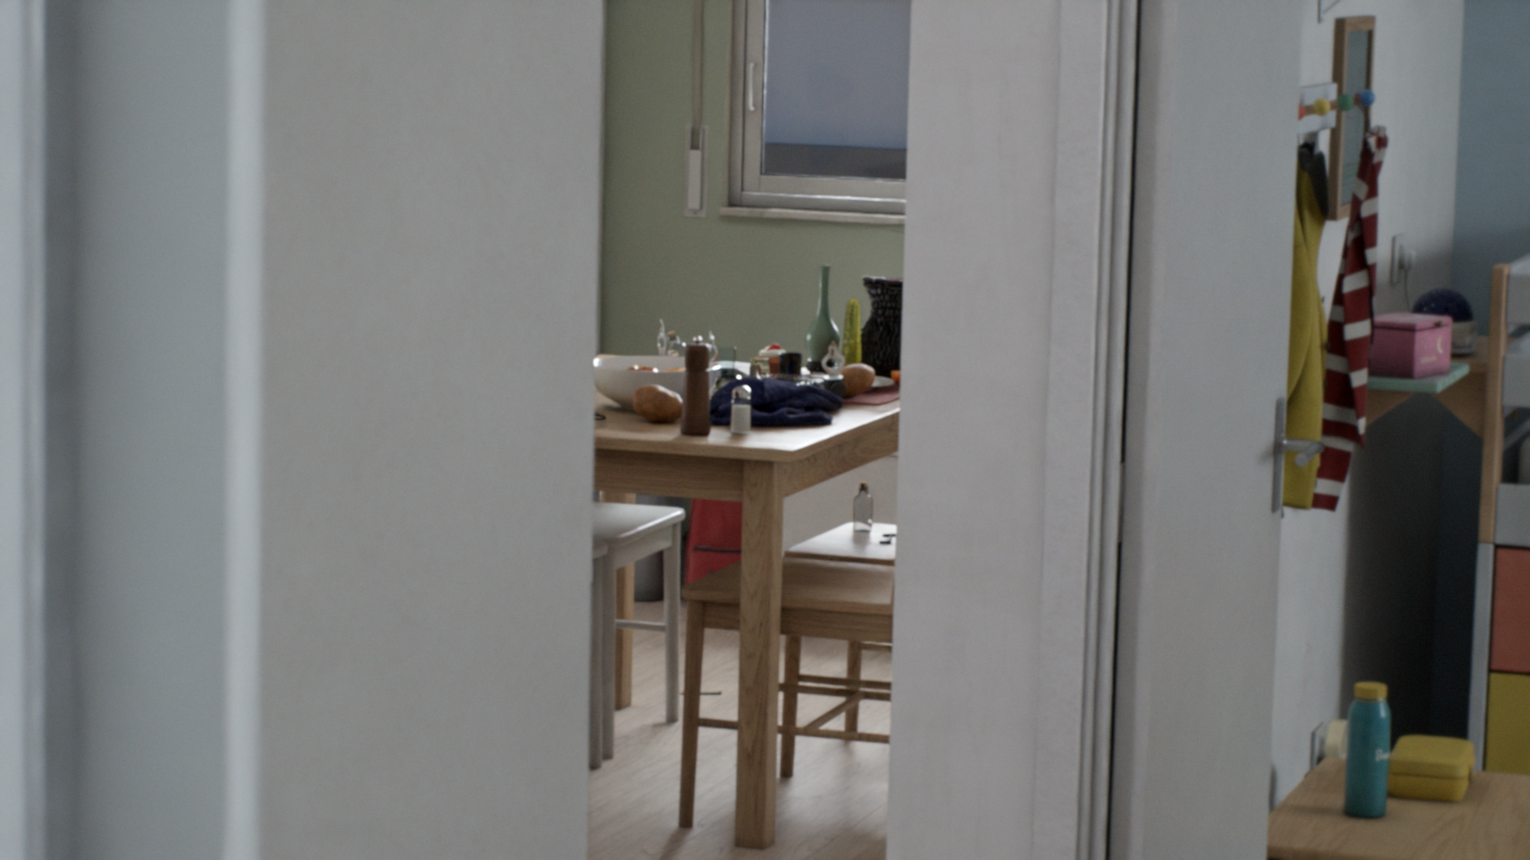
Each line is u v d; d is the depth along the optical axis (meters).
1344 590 6.438
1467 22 7.214
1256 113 4.775
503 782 2.591
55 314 1.133
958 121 4.239
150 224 1.135
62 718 1.153
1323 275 6.077
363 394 2.372
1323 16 5.939
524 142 2.548
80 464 1.153
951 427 4.283
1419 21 6.764
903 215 9.449
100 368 1.147
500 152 2.517
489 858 2.580
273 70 2.243
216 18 1.120
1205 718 4.700
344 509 2.361
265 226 2.248
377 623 2.411
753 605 6.968
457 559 2.505
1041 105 4.206
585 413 2.665
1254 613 4.993
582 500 2.671
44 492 1.134
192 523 1.142
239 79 1.124
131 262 1.139
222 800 1.150
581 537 2.674
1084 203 4.188
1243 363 4.797
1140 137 4.280
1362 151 5.843
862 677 8.636
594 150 2.647
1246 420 4.844
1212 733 4.753
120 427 1.147
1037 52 4.200
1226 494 4.741
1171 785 4.514
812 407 7.328
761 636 6.970
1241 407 4.803
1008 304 4.245
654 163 9.627
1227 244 4.640
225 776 1.149
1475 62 7.218
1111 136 4.195
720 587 7.133
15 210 1.114
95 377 1.148
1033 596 4.275
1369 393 6.048
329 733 2.365
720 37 9.530
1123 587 4.347
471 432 2.509
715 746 7.883
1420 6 6.763
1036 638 4.279
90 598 1.157
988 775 4.317
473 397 2.508
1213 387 4.610
